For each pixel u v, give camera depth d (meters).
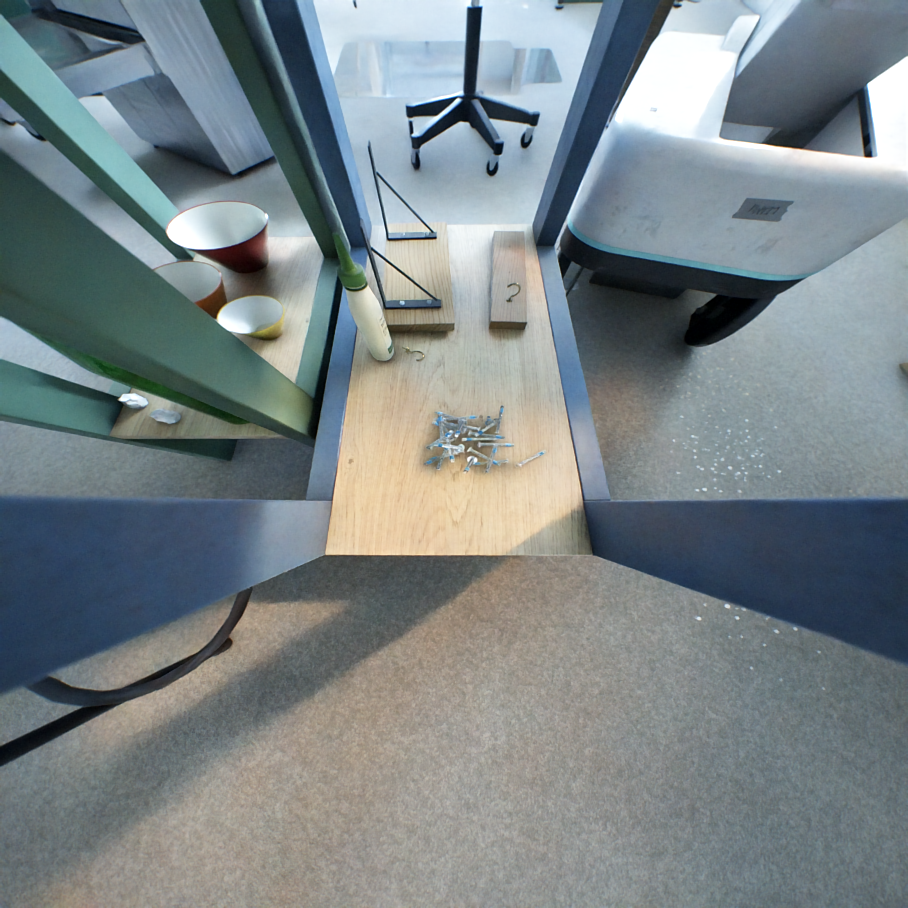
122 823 0.384
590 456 0.327
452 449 0.331
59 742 0.416
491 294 0.402
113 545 0.105
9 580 0.080
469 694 0.432
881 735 0.411
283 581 0.493
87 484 0.561
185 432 0.364
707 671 0.440
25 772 0.404
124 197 0.390
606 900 0.355
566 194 0.387
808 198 0.339
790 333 0.686
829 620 0.112
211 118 0.806
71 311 0.133
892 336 0.680
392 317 0.385
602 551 0.271
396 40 1.379
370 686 0.437
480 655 0.451
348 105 1.137
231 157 0.892
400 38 1.388
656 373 0.647
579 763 0.402
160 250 0.820
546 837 0.376
